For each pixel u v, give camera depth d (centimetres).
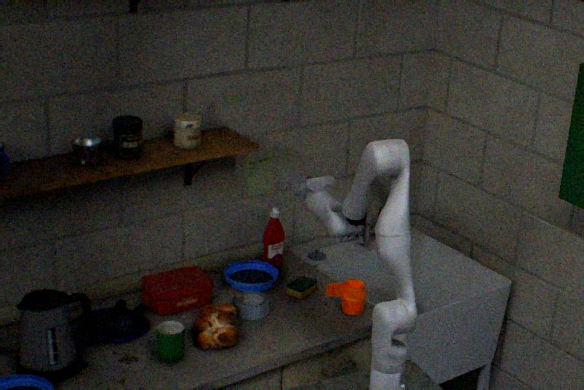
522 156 366.6
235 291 335.0
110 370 283.3
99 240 313.4
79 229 306.7
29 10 269.7
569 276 363.3
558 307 370.4
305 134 357.5
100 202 308.6
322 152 366.3
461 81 379.8
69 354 276.1
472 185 388.1
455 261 397.0
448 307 354.4
